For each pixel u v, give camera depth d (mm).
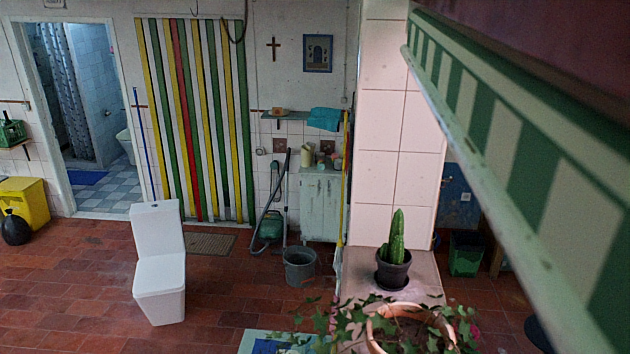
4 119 4134
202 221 4481
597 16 237
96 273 3784
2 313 3329
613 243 219
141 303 2981
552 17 291
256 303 3459
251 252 4030
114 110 5988
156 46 3675
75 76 5264
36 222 4376
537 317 2654
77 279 3708
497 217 352
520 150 346
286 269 3623
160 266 3189
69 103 5429
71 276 3743
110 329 3191
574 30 261
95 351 3004
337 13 3431
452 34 665
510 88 386
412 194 1463
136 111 3999
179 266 3192
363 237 1564
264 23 3522
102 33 5608
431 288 1373
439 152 1383
